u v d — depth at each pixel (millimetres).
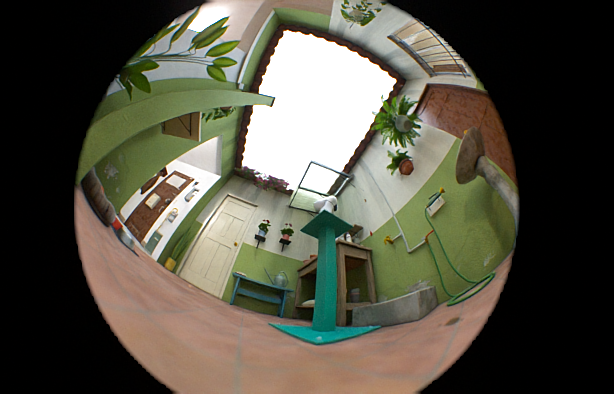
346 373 66
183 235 1503
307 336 342
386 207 1322
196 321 180
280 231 2480
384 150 1592
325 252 835
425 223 736
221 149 1961
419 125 808
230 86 1152
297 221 2824
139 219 1168
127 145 262
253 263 1852
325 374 74
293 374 76
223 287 1399
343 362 111
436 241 570
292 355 160
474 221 242
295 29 660
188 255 1457
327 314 528
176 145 892
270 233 2364
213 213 2154
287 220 2737
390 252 1037
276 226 2525
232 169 2848
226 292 1368
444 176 583
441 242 518
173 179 2148
